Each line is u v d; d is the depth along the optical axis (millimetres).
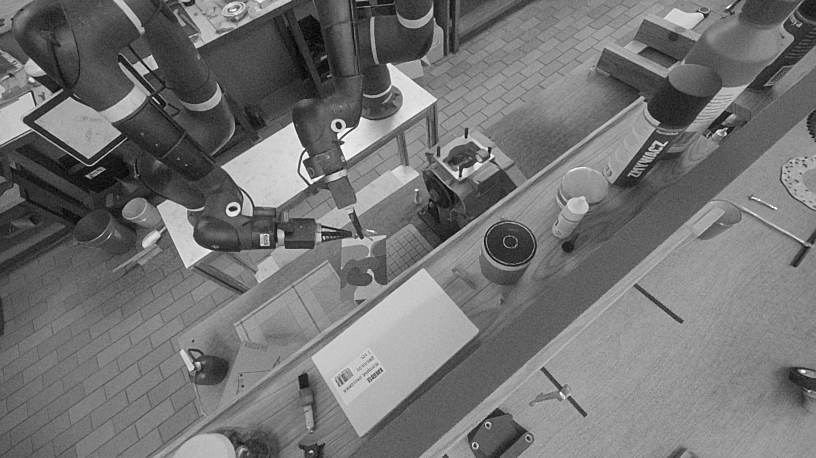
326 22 767
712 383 793
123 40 608
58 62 552
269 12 1751
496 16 2930
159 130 686
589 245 514
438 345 444
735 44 401
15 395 1870
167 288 2069
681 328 854
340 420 444
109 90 609
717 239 947
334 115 813
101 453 1684
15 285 2206
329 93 2717
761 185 1006
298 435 441
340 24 765
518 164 1162
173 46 699
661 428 765
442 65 2719
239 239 777
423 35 991
